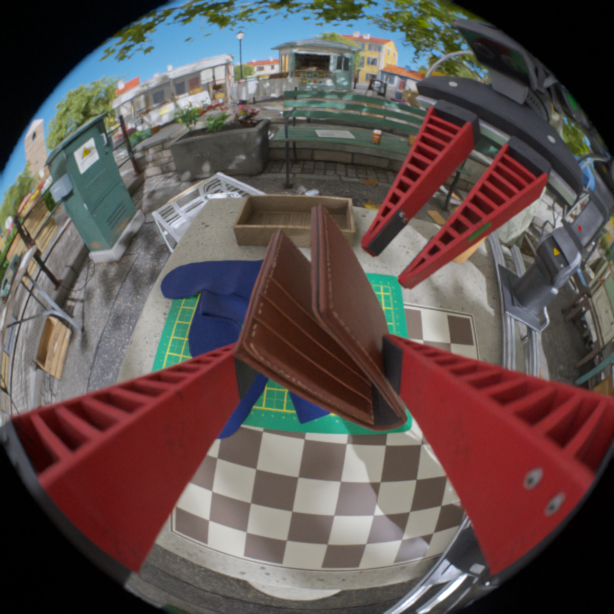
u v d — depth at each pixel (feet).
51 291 3.529
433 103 0.299
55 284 3.463
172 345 0.972
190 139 4.720
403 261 1.278
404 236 1.392
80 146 1.810
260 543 0.545
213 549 0.487
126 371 0.890
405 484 0.697
